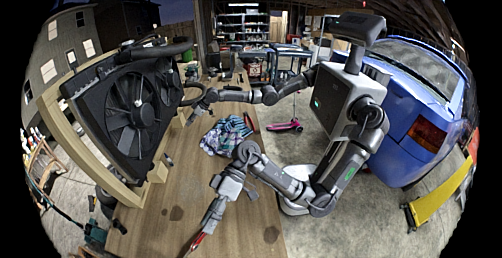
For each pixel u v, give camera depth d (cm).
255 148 37.6
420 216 66.3
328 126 56.4
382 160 81.5
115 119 32.0
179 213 46.9
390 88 71.2
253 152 36.5
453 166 101.4
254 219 46.6
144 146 46.2
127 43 36.2
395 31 382.3
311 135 194.8
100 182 31.1
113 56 30.6
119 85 33.2
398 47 396.2
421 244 50.6
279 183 38.3
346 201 117.3
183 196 52.7
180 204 49.8
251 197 33.6
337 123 50.1
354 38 35.7
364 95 40.3
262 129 205.8
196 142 77.4
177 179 58.8
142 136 45.1
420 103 51.3
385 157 78.5
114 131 33.7
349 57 45.0
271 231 43.0
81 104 19.7
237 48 255.8
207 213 32.7
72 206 83.6
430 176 111.3
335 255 80.0
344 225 99.1
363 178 134.9
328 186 39.8
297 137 192.2
